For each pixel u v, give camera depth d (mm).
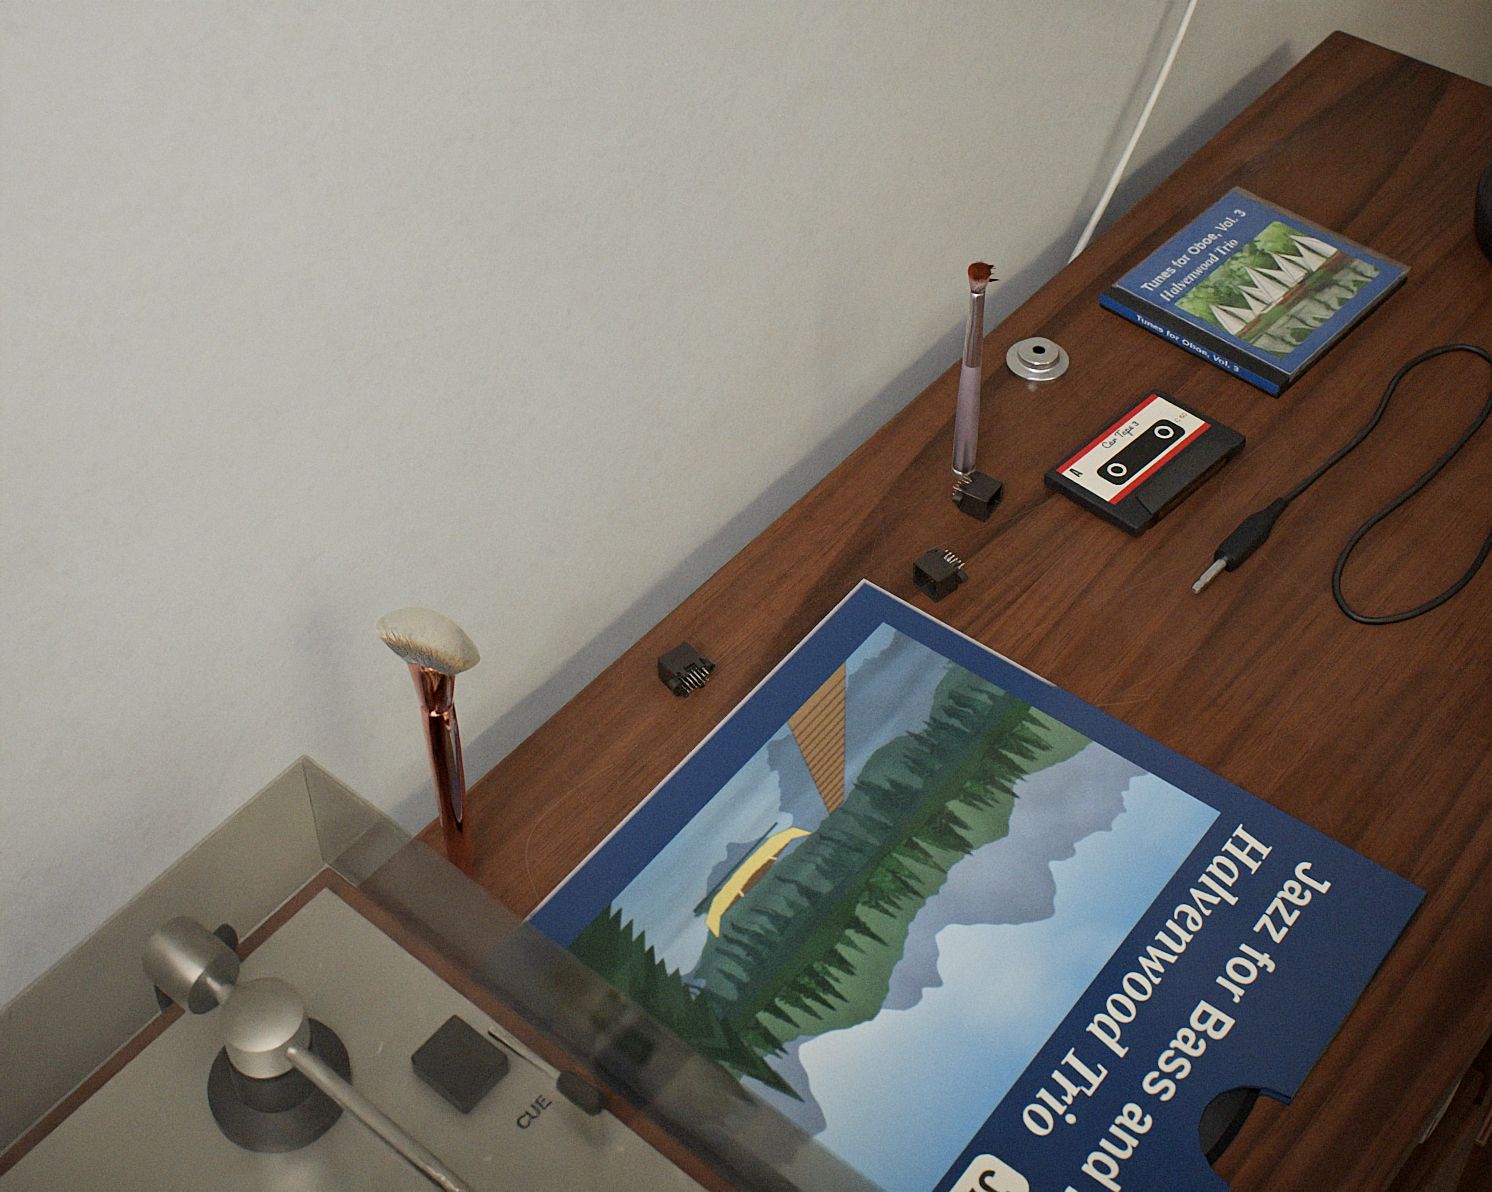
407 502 1015
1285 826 1039
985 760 1077
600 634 1201
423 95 905
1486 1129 1512
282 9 824
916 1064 955
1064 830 1044
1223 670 1121
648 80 1020
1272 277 1340
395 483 1002
